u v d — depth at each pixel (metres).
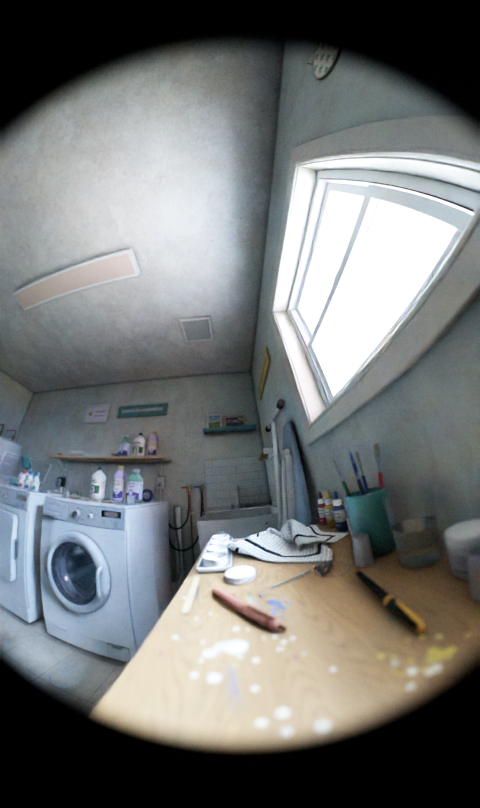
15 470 1.240
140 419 1.872
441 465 0.177
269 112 0.328
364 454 0.361
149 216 0.741
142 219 0.745
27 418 1.732
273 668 0.056
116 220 0.703
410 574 0.119
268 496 1.525
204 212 0.785
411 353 0.216
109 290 1.088
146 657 0.058
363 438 0.365
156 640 0.081
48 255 0.704
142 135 0.353
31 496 0.711
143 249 0.906
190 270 1.103
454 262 0.120
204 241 0.942
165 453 1.696
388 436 0.290
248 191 0.704
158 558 0.954
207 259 1.052
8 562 0.394
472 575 0.051
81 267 0.830
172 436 1.794
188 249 0.971
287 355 0.837
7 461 1.121
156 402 1.993
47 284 0.824
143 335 1.543
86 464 1.547
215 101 0.268
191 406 1.987
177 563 1.131
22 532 0.561
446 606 0.051
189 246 0.955
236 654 0.073
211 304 1.380
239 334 1.712
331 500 0.443
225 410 1.979
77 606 0.411
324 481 0.553
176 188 0.640
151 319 1.408
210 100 0.261
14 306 0.868
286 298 0.939
